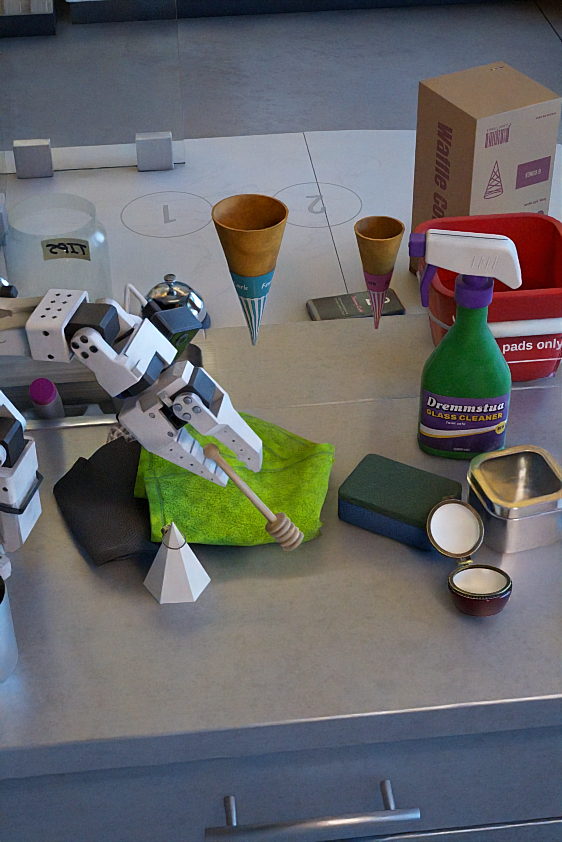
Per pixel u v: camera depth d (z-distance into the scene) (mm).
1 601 1094
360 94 4045
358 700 1066
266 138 1937
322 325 1476
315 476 1214
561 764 1155
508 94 1480
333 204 1786
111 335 1025
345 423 1341
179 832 1152
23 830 1127
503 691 1072
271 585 1166
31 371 1446
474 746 1128
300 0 4523
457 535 1175
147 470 1209
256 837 1102
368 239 1321
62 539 1214
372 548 1201
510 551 1193
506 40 4350
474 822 1190
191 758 1063
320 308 1569
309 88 4081
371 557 1192
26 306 1042
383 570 1179
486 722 1077
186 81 4127
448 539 1172
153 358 1044
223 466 1072
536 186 1527
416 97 4025
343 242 1710
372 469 1236
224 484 1080
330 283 1635
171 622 1133
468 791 1163
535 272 1438
